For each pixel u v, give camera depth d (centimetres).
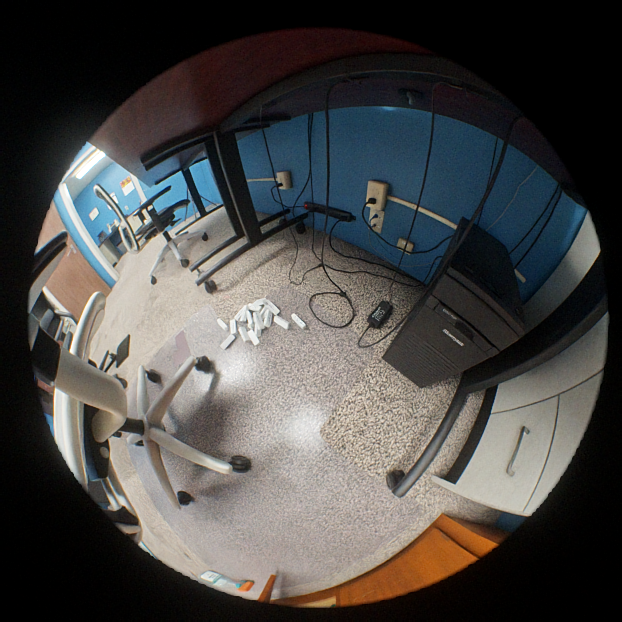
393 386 46.0
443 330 24.7
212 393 47.0
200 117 12.0
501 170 12.5
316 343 55.8
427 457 23.9
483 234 25.1
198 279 61.5
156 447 23.1
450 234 43.6
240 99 11.2
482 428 27.5
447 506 17.1
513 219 19.6
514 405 16.4
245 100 12.5
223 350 55.9
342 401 45.1
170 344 58.1
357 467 33.5
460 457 26.9
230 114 18.0
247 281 74.7
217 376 50.4
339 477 32.1
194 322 63.9
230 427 40.9
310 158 55.2
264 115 28.0
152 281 83.9
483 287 15.3
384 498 26.0
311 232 95.0
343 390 46.9
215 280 78.0
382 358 49.6
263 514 23.8
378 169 44.7
